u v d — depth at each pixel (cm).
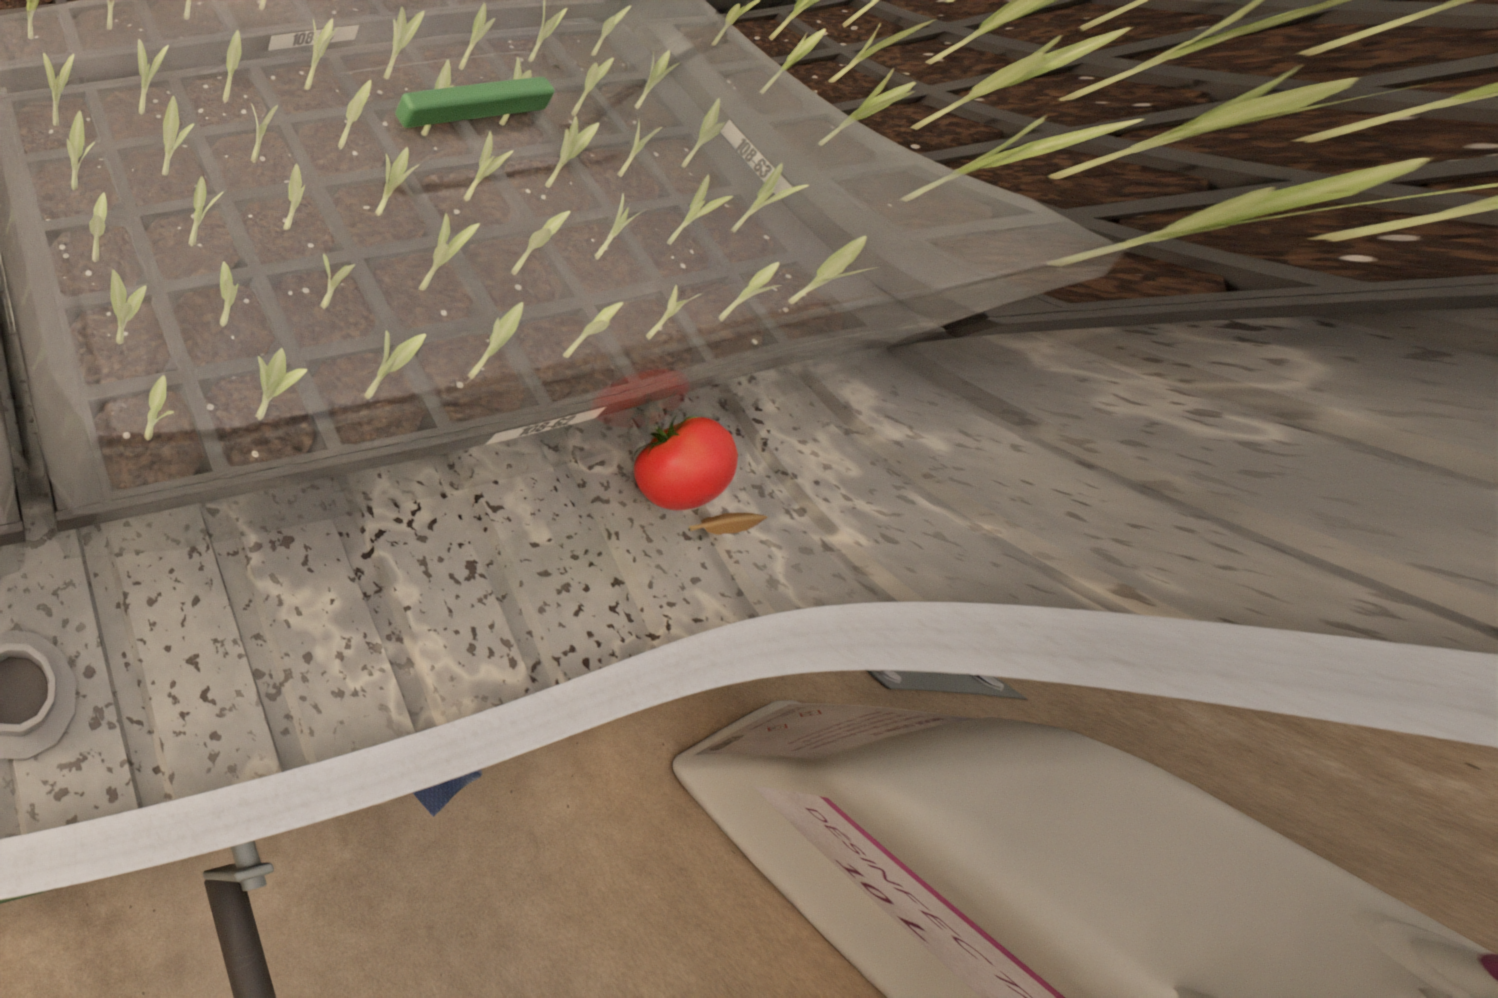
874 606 39.9
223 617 42.2
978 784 88.2
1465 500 48.0
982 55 60.7
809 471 46.7
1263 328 53.4
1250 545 45.9
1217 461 48.4
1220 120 50.2
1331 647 41.1
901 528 44.9
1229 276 48.4
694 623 41.5
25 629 41.8
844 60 61.2
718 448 41.3
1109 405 50.1
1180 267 48.8
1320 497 47.6
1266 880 88.0
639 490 46.2
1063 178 53.0
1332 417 50.4
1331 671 40.6
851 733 97.0
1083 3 63.3
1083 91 56.7
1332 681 40.4
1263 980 84.5
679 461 41.8
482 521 45.8
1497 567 46.3
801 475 46.6
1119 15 61.9
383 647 41.8
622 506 45.6
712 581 42.8
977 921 87.9
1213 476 47.9
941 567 43.8
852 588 42.8
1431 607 45.7
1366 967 86.2
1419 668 41.0
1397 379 51.6
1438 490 48.2
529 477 46.8
